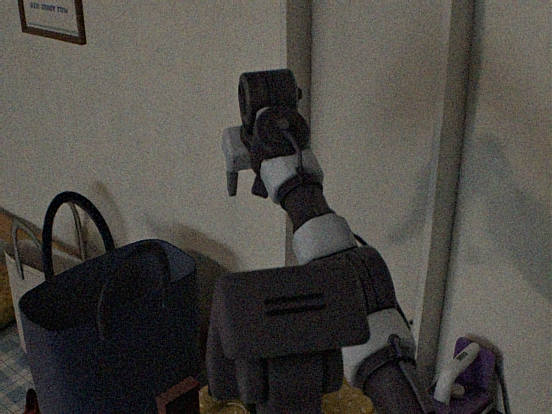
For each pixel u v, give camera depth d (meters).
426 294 1.491
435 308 1.547
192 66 1.759
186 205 2.015
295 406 0.566
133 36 1.849
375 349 0.868
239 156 1.130
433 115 1.361
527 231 1.345
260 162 1.021
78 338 1.719
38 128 2.350
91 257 2.468
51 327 1.945
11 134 2.484
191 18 1.685
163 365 1.898
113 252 1.945
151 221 2.155
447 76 1.226
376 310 0.917
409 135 1.421
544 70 1.169
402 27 1.313
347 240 0.953
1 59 2.323
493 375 1.554
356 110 1.481
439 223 1.412
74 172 2.318
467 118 1.325
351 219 1.627
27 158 2.478
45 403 1.919
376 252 0.923
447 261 1.501
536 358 1.456
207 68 1.728
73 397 1.794
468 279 1.493
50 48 2.114
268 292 0.531
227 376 0.628
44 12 2.039
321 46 1.463
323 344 0.527
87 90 2.085
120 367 1.816
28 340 1.798
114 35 1.897
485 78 1.258
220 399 0.650
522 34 1.165
